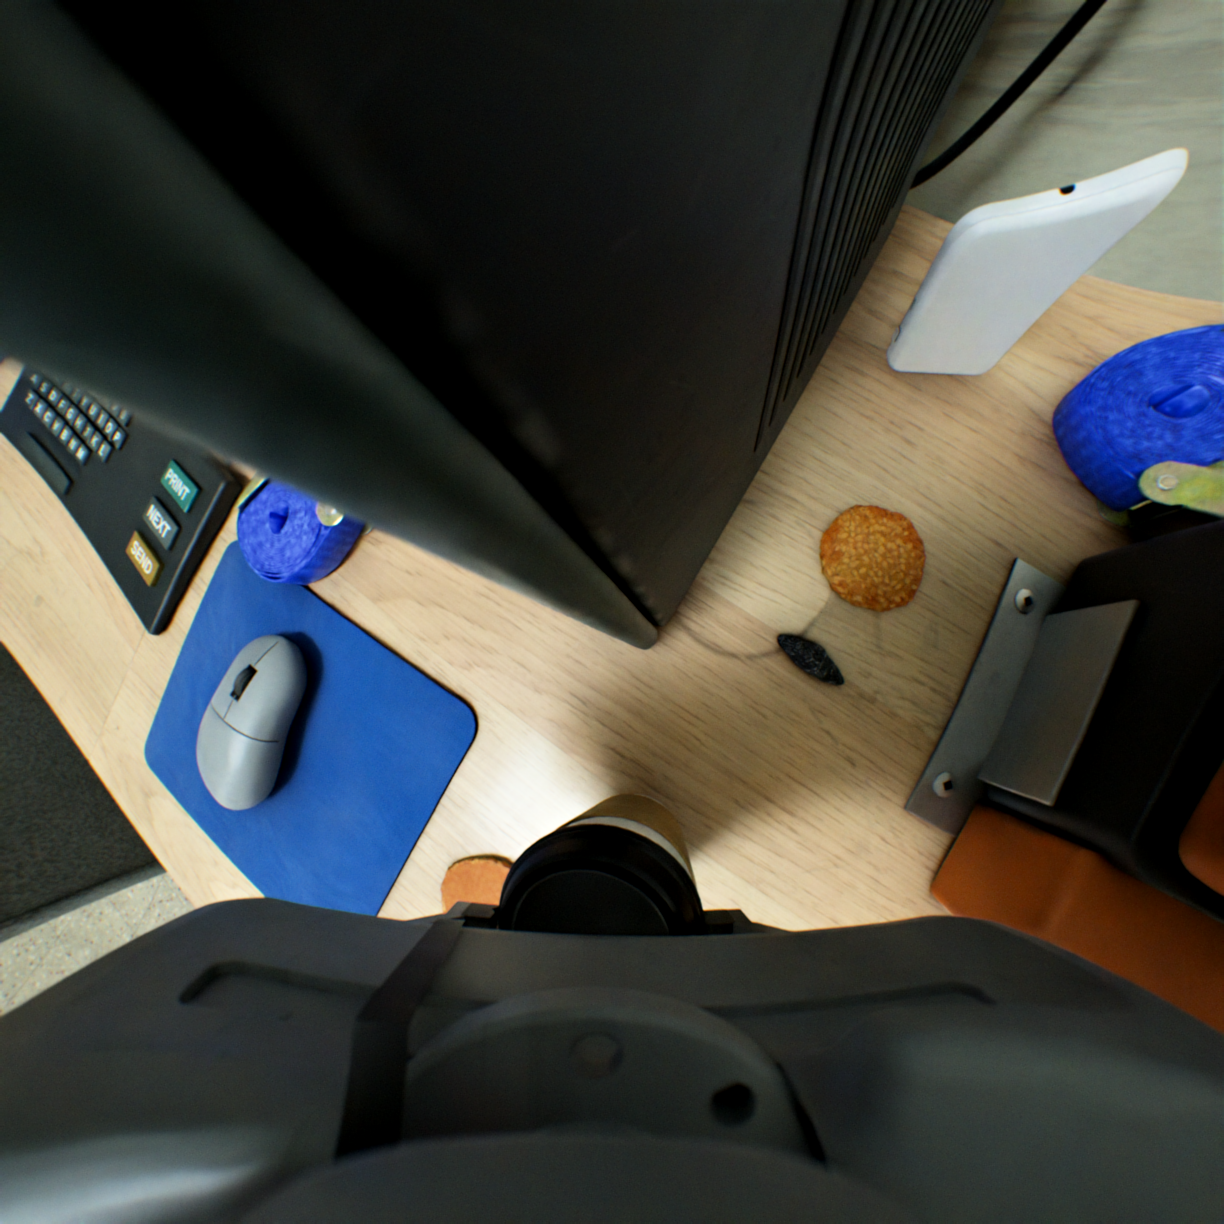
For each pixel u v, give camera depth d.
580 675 0.251
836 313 0.194
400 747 0.262
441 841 0.257
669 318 0.057
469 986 0.081
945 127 0.240
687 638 0.242
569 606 0.091
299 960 0.081
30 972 1.271
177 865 0.295
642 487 0.086
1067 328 0.214
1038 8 0.204
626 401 0.060
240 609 0.295
